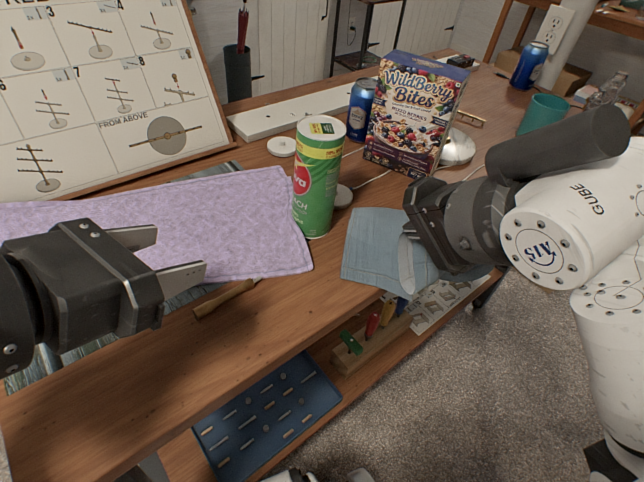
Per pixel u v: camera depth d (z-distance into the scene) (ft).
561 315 5.271
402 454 3.857
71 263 0.873
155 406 1.328
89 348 1.453
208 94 2.350
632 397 0.953
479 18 11.537
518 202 0.938
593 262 0.749
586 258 0.743
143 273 0.909
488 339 4.897
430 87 2.020
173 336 1.519
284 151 2.457
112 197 2.040
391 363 3.704
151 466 2.986
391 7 9.974
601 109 0.771
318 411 3.319
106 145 2.073
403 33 10.854
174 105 2.245
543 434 4.114
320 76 9.852
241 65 7.538
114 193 2.088
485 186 1.086
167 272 1.005
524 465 3.880
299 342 1.551
